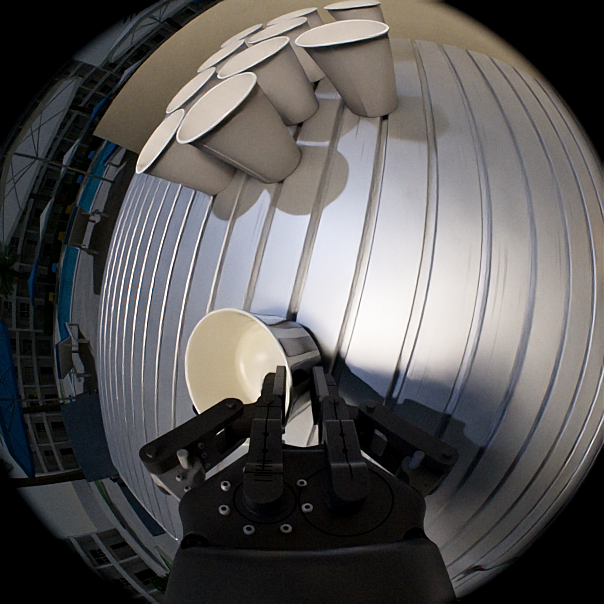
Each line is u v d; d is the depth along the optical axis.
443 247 0.154
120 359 0.388
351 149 0.193
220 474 0.062
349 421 0.088
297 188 0.217
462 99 0.131
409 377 0.160
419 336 0.160
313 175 0.210
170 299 0.297
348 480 0.055
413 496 0.050
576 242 0.080
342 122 0.200
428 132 0.166
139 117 0.544
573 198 0.073
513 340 0.121
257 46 0.133
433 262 0.158
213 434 0.085
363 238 0.187
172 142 0.163
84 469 0.618
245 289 0.235
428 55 0.137
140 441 0.352
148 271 0.338
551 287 0.102
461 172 0.144
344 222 0.193
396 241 0.172
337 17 0.111
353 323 0.196
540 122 0.073
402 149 0.169
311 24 0.136
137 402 0.347
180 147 0.174
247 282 0.234
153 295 0.322
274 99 0.177
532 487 0.071
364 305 0.181
